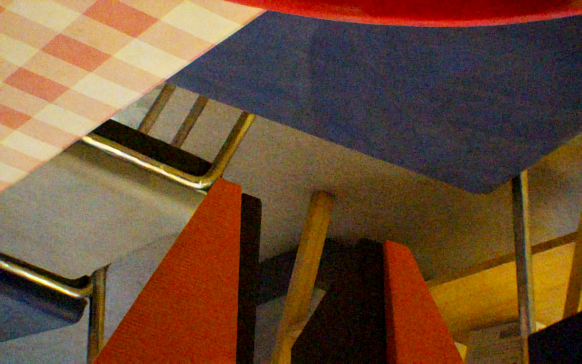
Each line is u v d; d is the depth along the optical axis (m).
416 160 1.652
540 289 2.421
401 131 1.598
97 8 0.867
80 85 0.963
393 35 1.423
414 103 1.535
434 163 1.649
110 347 0.105
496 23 0.474
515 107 1.494
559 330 1.580
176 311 0.110
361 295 0.123
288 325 2.923
